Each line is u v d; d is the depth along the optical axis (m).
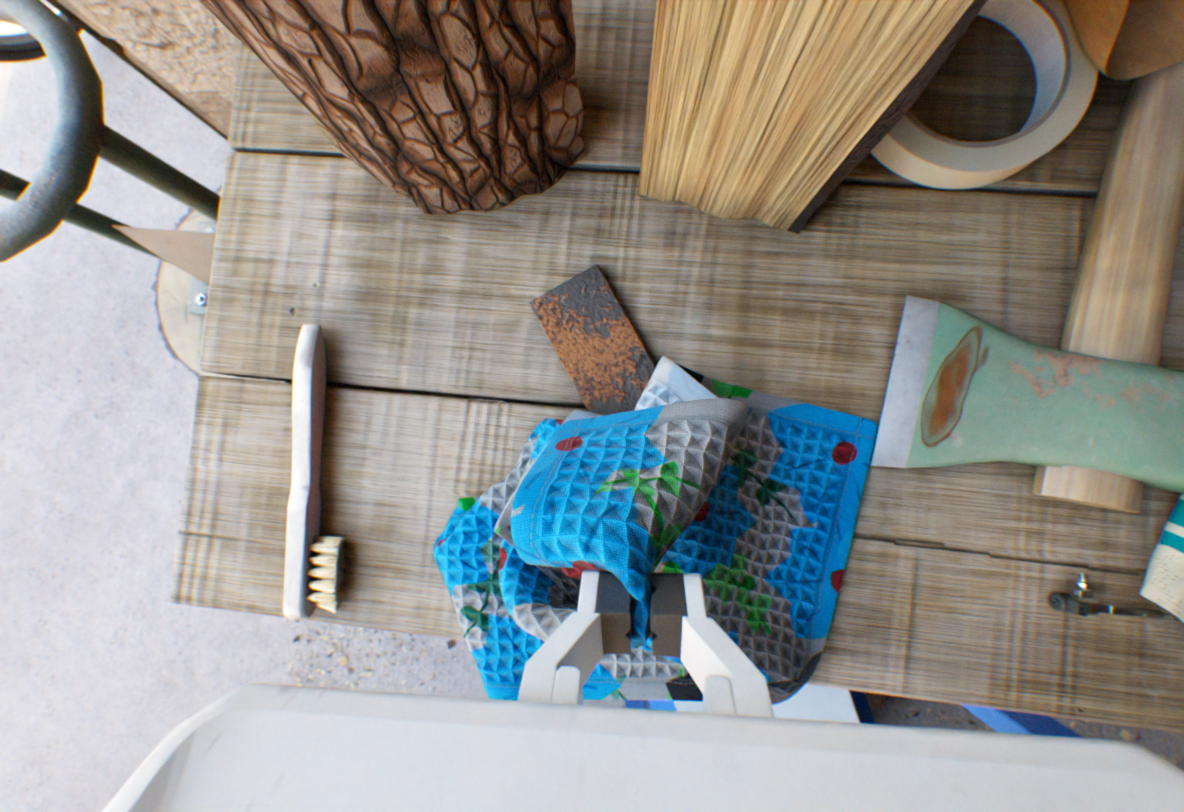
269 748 0.098
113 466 1.119
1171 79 0.212
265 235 0.262
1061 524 0.227
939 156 0.224
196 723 0.102
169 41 0.558
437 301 0.253
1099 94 0.235
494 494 0.230
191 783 0.092
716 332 0.242
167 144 1.150
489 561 0.229
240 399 0.258
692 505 0.153
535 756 0.093
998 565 0.228
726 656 0.117
